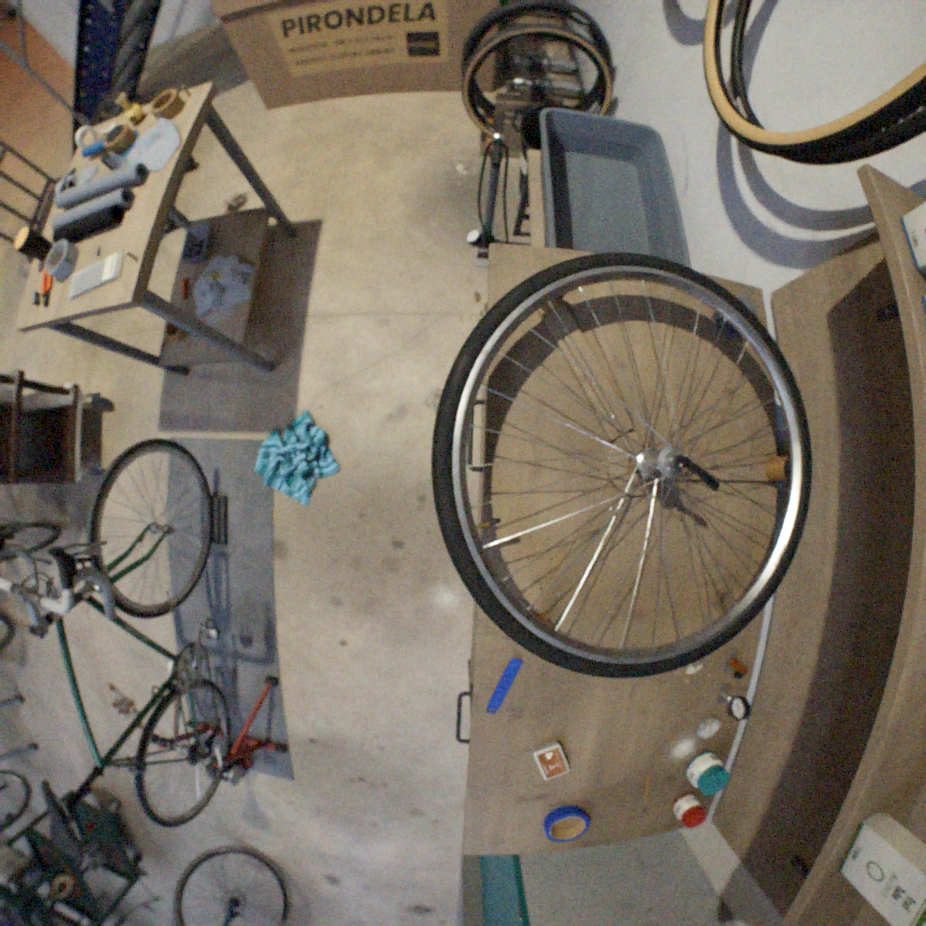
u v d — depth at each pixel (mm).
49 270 626
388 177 1562
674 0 624
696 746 585
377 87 1538
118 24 758
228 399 1521
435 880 1418
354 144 1573
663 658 495
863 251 359
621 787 583
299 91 1495
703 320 618
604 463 609
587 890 540
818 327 486
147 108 693
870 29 210
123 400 1524
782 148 356
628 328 617
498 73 1596
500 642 597
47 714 1446
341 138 1575
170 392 1524
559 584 589
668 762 584
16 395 954
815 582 482
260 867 1415
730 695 566
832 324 452
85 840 1024
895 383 340
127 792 1429
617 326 618
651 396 613
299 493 1494
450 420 505
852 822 192
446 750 1459
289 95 1511
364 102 1587
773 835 385
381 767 1455
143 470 1510
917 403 221
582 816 556
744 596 509
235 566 1488
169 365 1340
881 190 220
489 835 579
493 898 810
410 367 1524
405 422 1516
